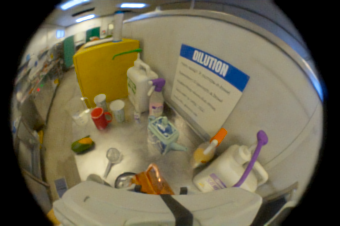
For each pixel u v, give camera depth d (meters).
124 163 0.417
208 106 0.394
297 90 0.091
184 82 0.452
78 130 0.469
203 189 0.336
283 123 0.159
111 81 0.655
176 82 0.494
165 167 0.437
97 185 0.086
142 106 0.603
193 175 0.421
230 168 0.225
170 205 0.062
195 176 0.387
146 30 0.510
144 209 0.064
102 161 0.396
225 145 0.385
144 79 0.491
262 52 0.152
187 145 0.531
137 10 4.203
